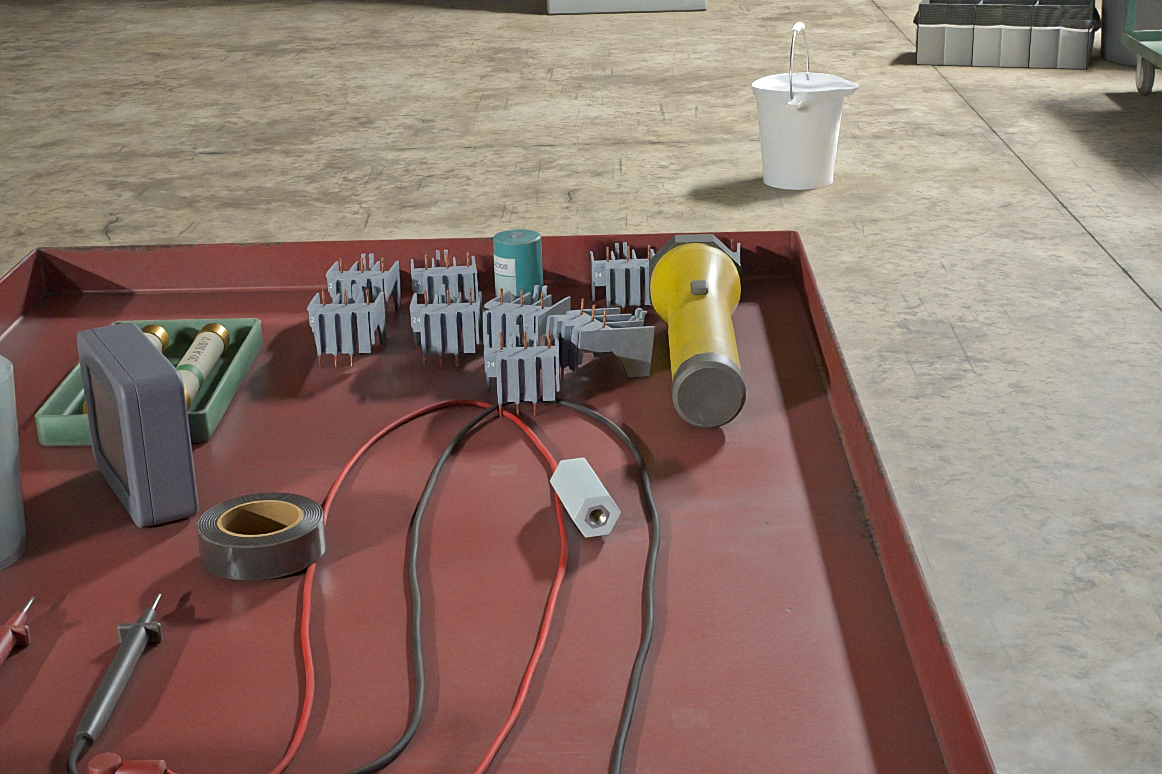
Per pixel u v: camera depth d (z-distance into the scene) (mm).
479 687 730
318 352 1098
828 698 714
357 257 1250
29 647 774
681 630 771
